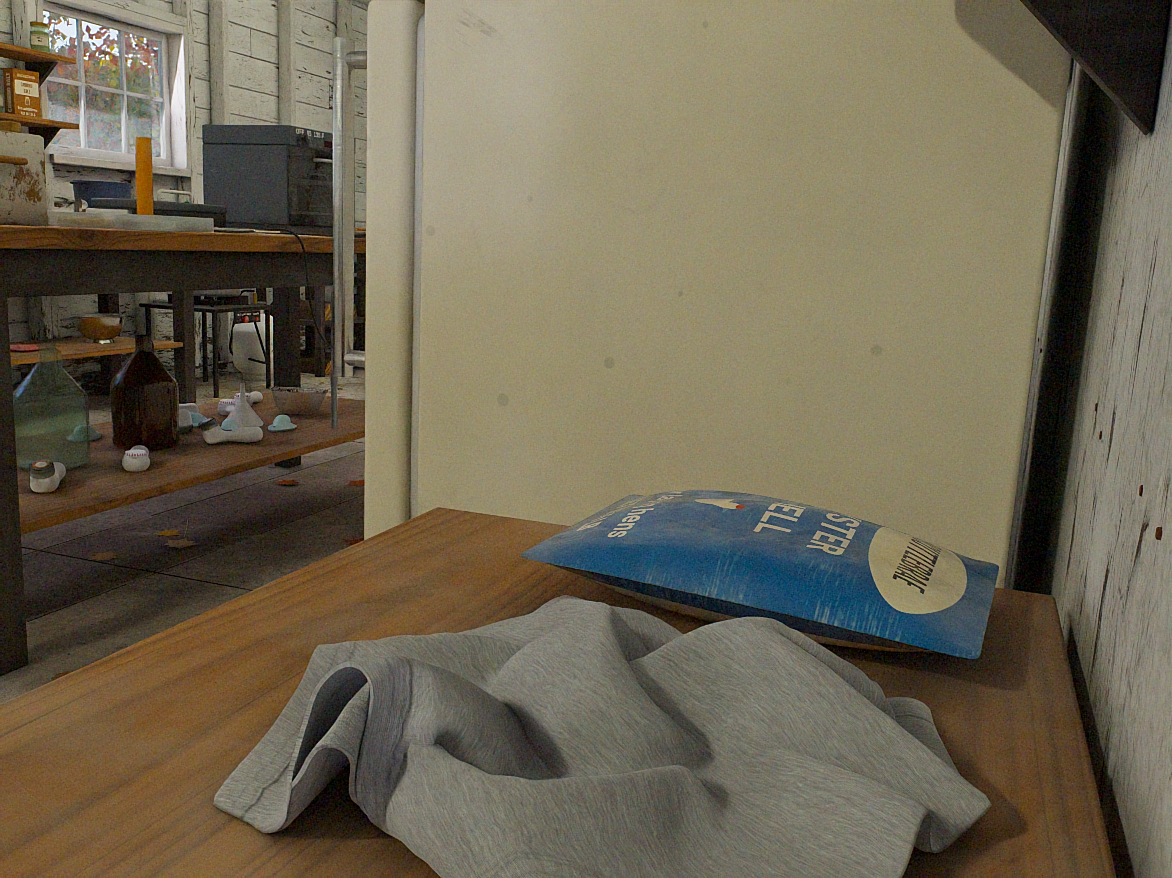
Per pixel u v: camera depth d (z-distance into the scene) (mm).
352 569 748
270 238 2540
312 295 6748
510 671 506
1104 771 536
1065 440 946
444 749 423
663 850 395
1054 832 444
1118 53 618
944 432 864
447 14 958
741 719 472
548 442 992
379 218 1016
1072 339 992
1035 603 743
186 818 425
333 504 3340
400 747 423
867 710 445
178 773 459
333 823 426
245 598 679
